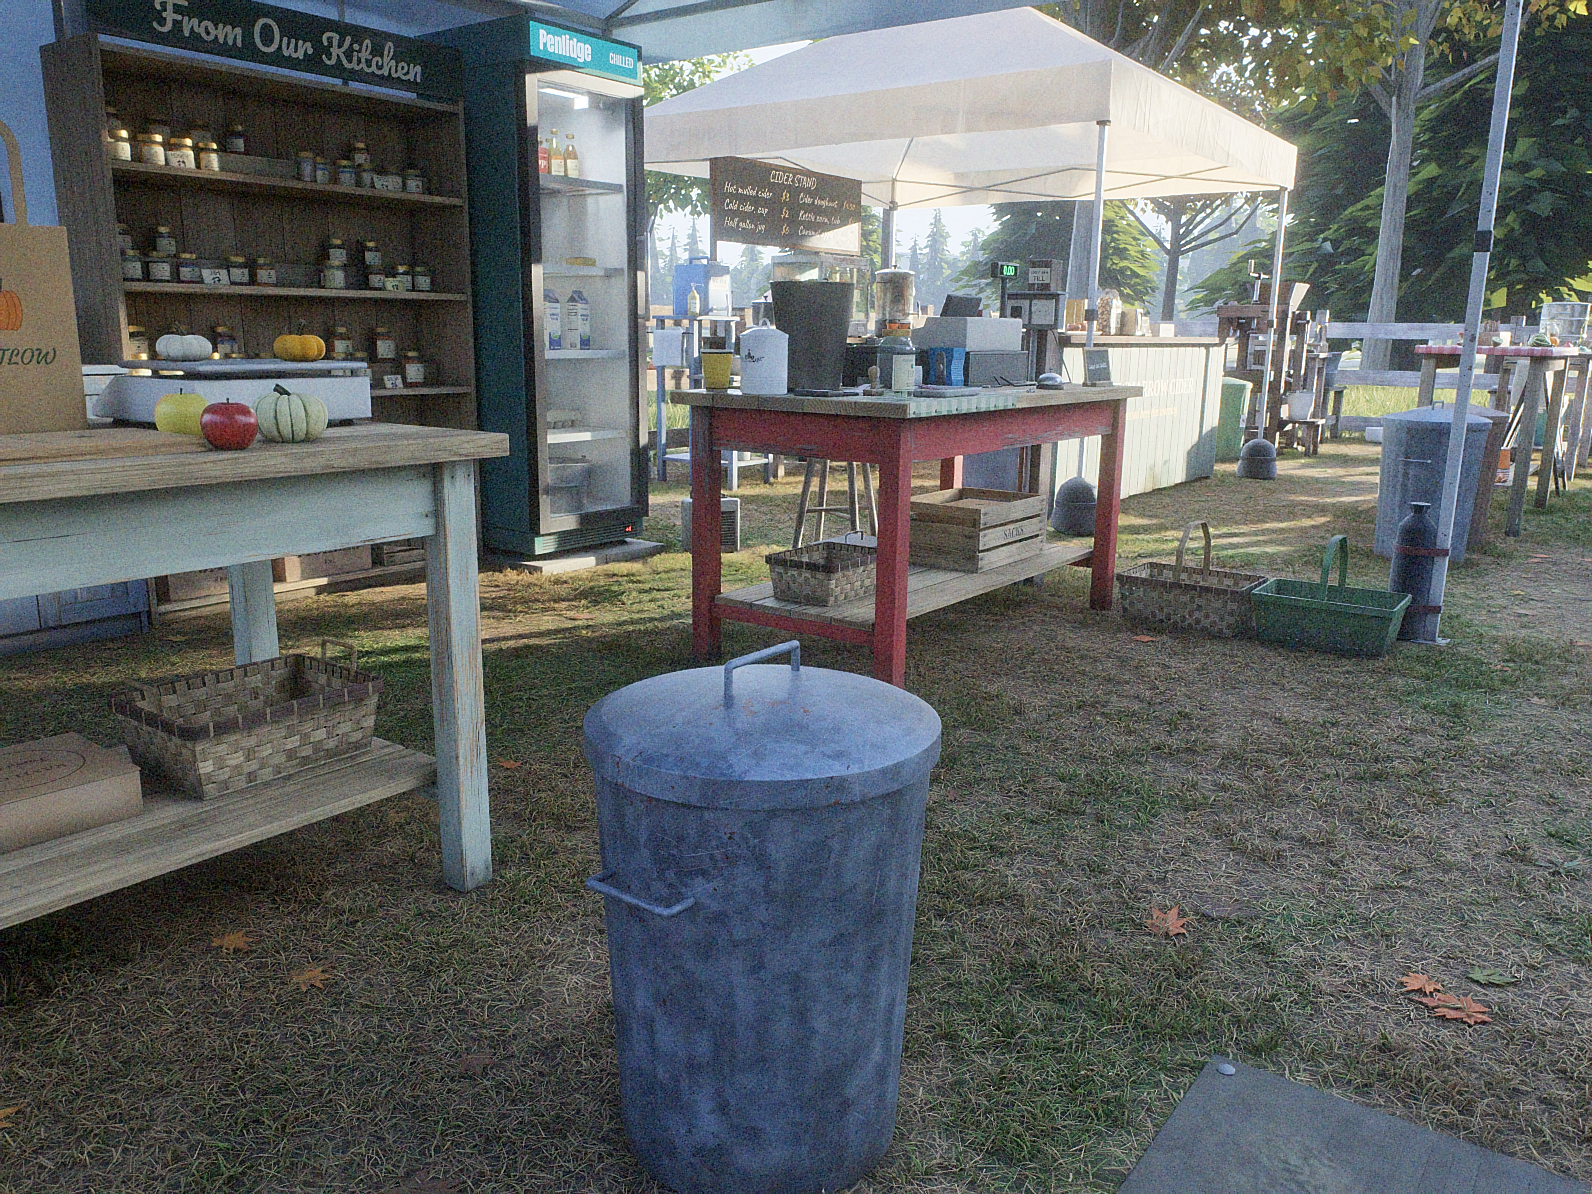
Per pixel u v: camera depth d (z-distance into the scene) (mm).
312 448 1640
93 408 1978
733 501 5081
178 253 3759
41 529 1434
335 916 1927
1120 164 8304
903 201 9339
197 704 2088
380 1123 1433
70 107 3512
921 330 3775
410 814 2327
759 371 3120
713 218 7610
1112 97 5315
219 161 3814
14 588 1420
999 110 5624
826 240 8595
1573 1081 1537
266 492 1658
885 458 2958
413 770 2022
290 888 2012
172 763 2022
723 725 1236
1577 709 3101
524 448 4582
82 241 3606
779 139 6358
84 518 1472
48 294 1781
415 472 1848
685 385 8766
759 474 7781
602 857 1339
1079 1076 1521
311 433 1715
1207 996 1732
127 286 3559
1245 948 1869
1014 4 4280
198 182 3825
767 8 4888
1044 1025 1652
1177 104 5945
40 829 1714
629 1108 1372
